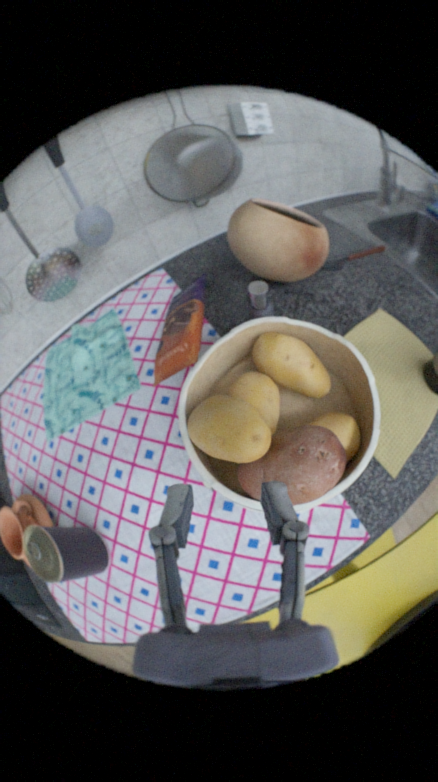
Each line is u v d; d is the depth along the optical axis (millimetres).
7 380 450
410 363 305
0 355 395
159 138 230
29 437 373
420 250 621
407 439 265
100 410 363
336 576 654
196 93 155
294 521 98
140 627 214
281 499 115
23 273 318
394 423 279
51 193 236
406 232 556
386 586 212
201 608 225
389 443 270
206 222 466
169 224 428
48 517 285
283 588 68
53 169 195
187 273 458
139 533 280
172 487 127
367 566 239
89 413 365
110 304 464
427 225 508
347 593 226
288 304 384
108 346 413
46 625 186
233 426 189
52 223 286
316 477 164
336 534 240
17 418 399
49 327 444
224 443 190
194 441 228
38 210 246
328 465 164
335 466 165
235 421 192
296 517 102
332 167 440
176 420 336
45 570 173
